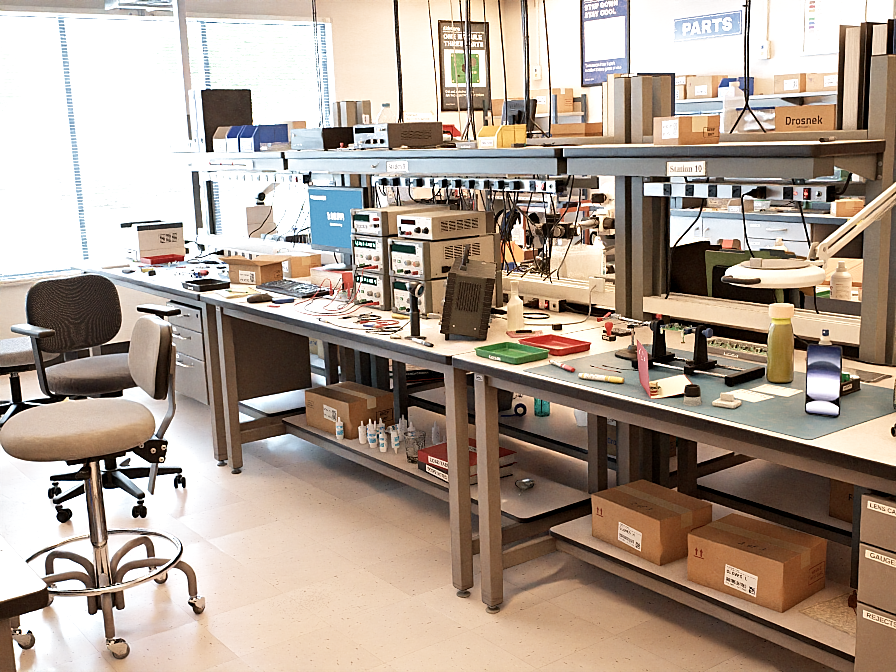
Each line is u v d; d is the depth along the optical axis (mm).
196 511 4248
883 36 2877
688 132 2948
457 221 3762
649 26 7750
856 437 2190
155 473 3272
